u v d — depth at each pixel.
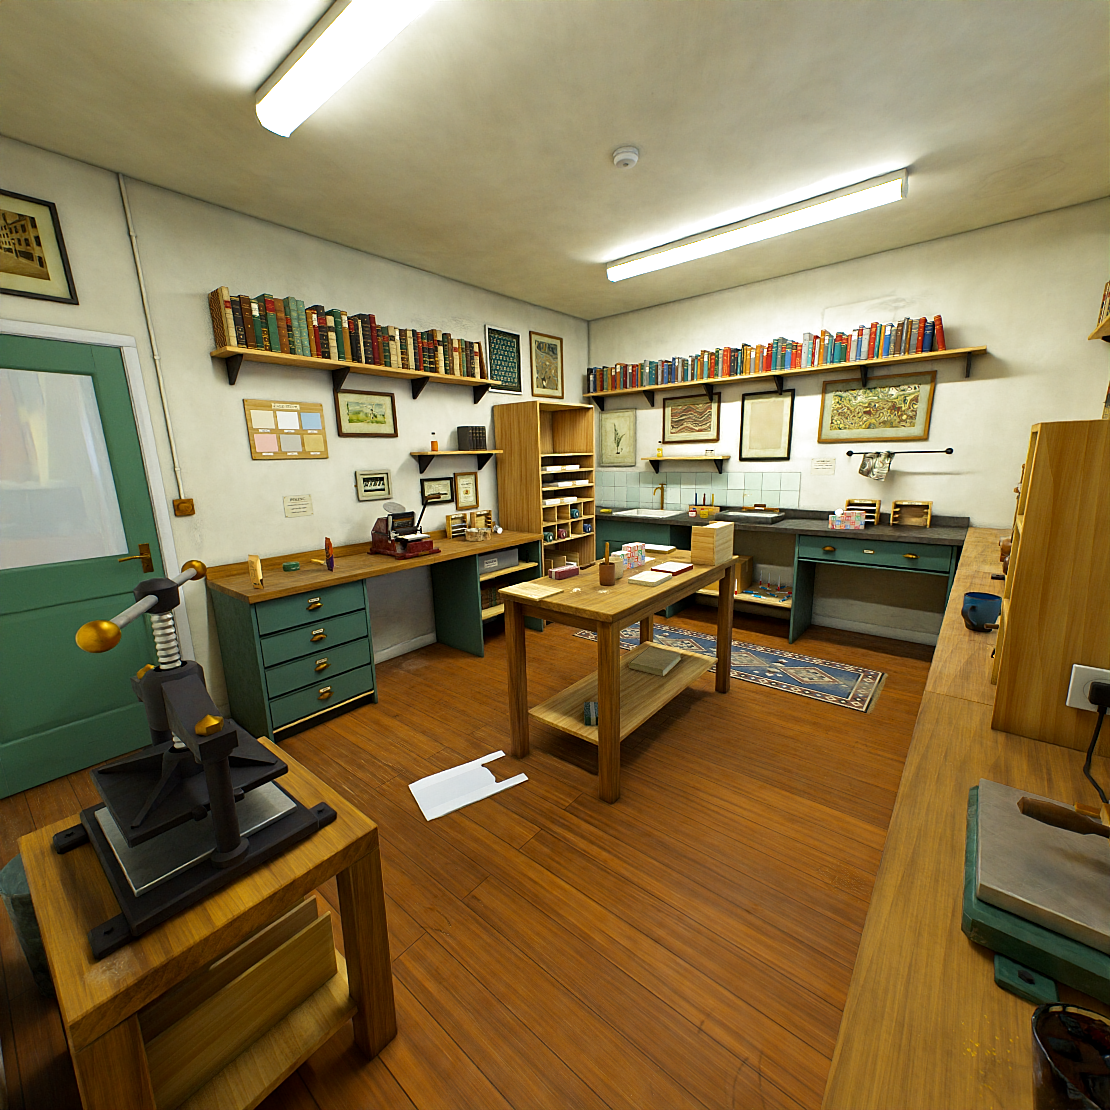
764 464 4.378
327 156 2.305
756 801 2.196
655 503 5.095
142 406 2.572
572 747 2.621
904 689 3.163
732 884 1.788
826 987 1.454
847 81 1.935
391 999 1.334
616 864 1.882
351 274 3.314
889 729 2.727
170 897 1.004
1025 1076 0.501
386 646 3.812
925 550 3.283
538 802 2.220
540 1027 1.368
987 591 2.052
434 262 3.559
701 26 1.662
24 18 1.613
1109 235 2.994
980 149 2.425
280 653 2.668
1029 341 3.257
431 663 3.723
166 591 1.107
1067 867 0.642
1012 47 1.820
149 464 2.618
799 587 3.910
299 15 1.591
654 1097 1.222
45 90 1.909
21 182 2.219
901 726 2.754
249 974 1.200
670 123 2.130
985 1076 0.500
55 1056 1.358
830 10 1.626
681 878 1.816
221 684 2.991
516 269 3.727
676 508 4.959
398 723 2.904
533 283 4.041
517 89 1.911
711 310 4.442
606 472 5.402
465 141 2.211
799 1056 1.297
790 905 1.705
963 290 3.408
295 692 2.752
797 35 1.714
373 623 3.707
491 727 2.832
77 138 2.180
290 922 1.345
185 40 1.683
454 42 1.695
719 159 2.402
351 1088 1.257
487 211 2.837
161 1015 1.145
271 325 2.787
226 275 2.797
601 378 5.005
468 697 3.188
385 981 1.312
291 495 3.171
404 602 3.891
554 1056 1.305
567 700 2.652
